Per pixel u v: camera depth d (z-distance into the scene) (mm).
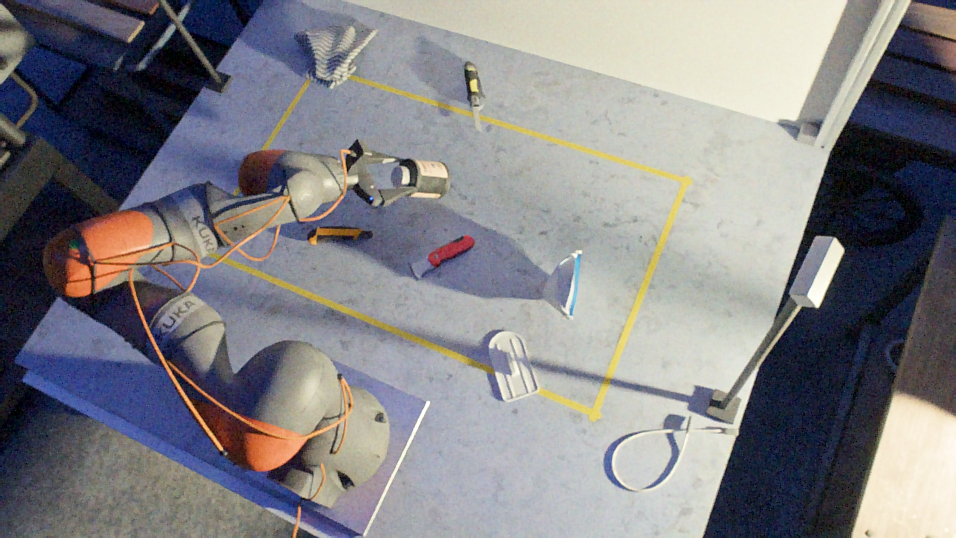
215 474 1715
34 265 2777
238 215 1431
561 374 1701
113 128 3038
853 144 2203
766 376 2437
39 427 2703
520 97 2029
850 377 2207
